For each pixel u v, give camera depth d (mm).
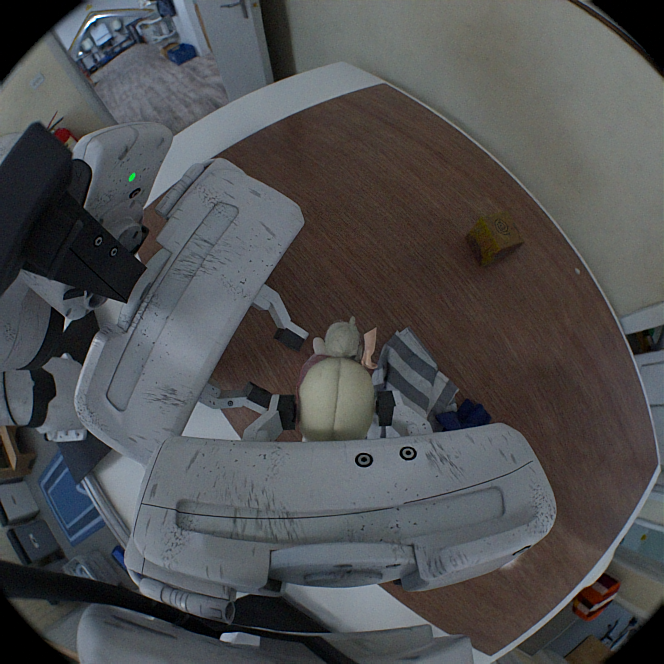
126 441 125
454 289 440
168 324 137
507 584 335
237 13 483
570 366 416
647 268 322
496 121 468
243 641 255
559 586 315
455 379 415
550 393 408
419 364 413
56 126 590
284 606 313
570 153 357
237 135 513
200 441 125
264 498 99
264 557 76
